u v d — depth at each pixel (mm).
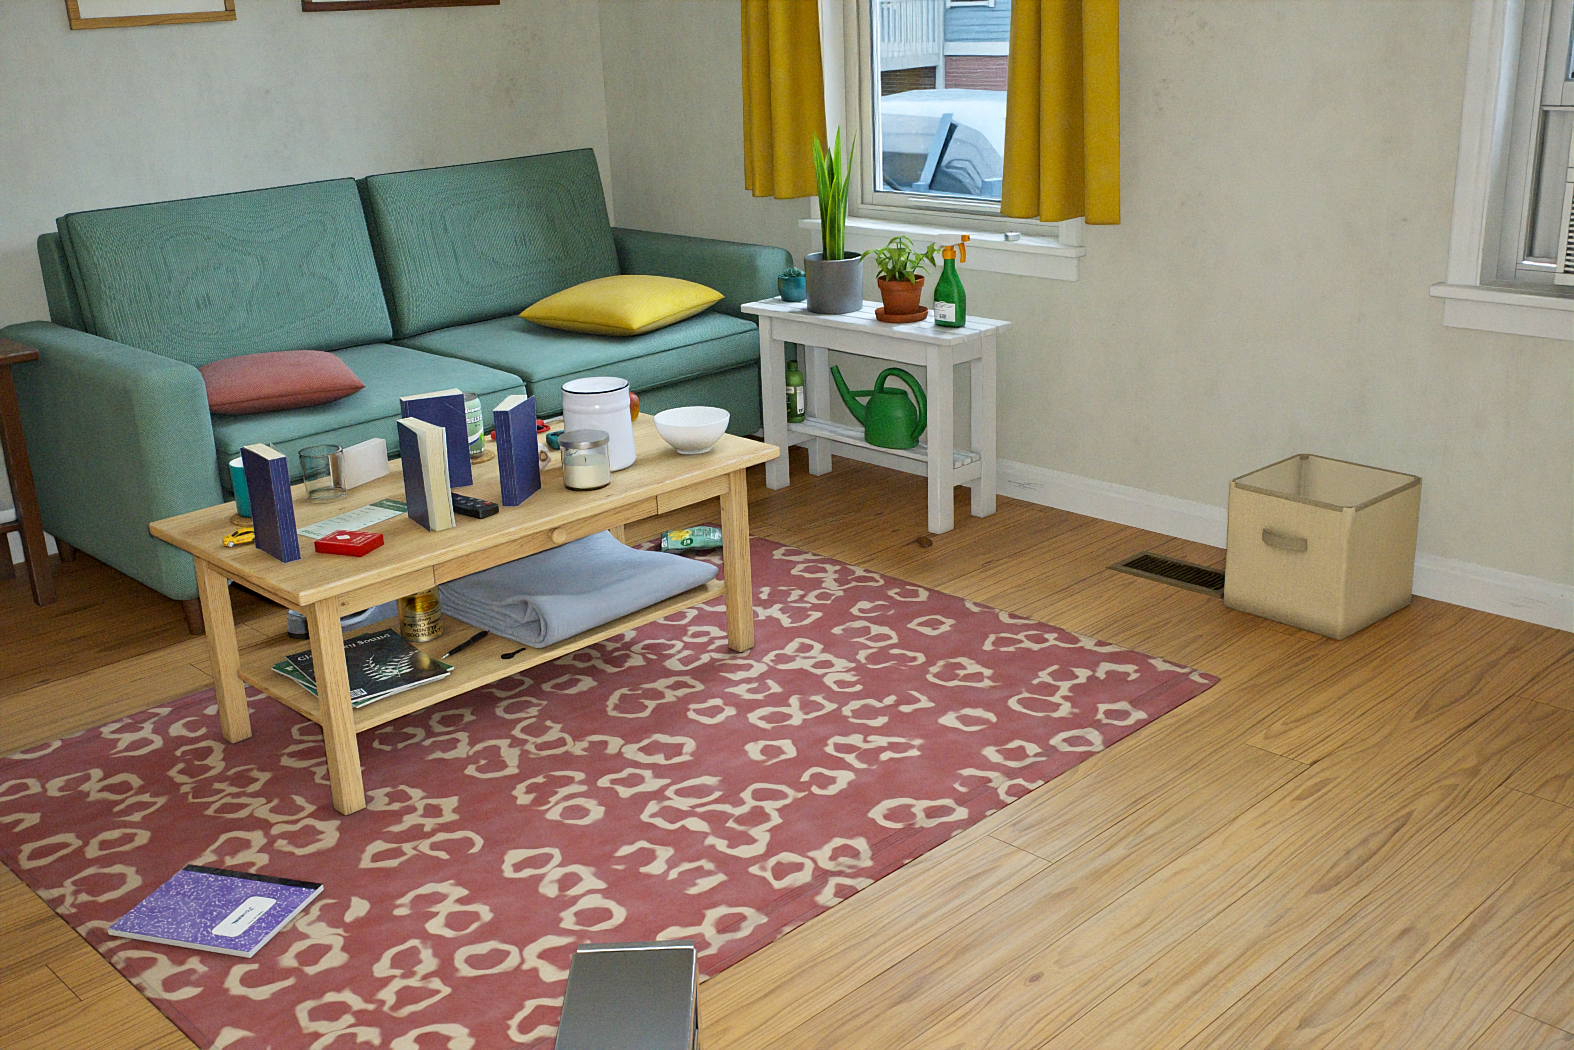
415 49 4559
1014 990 2201
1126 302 3843
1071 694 3072
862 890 2456
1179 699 3034
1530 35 3118
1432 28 3173
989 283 4127
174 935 2391
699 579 3237
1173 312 3757
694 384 4367
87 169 4008
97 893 2536
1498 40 3082
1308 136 3412
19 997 2288
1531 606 3307
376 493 3020
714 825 2653
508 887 2499
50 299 3949
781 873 2503
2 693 3302
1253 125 3495
